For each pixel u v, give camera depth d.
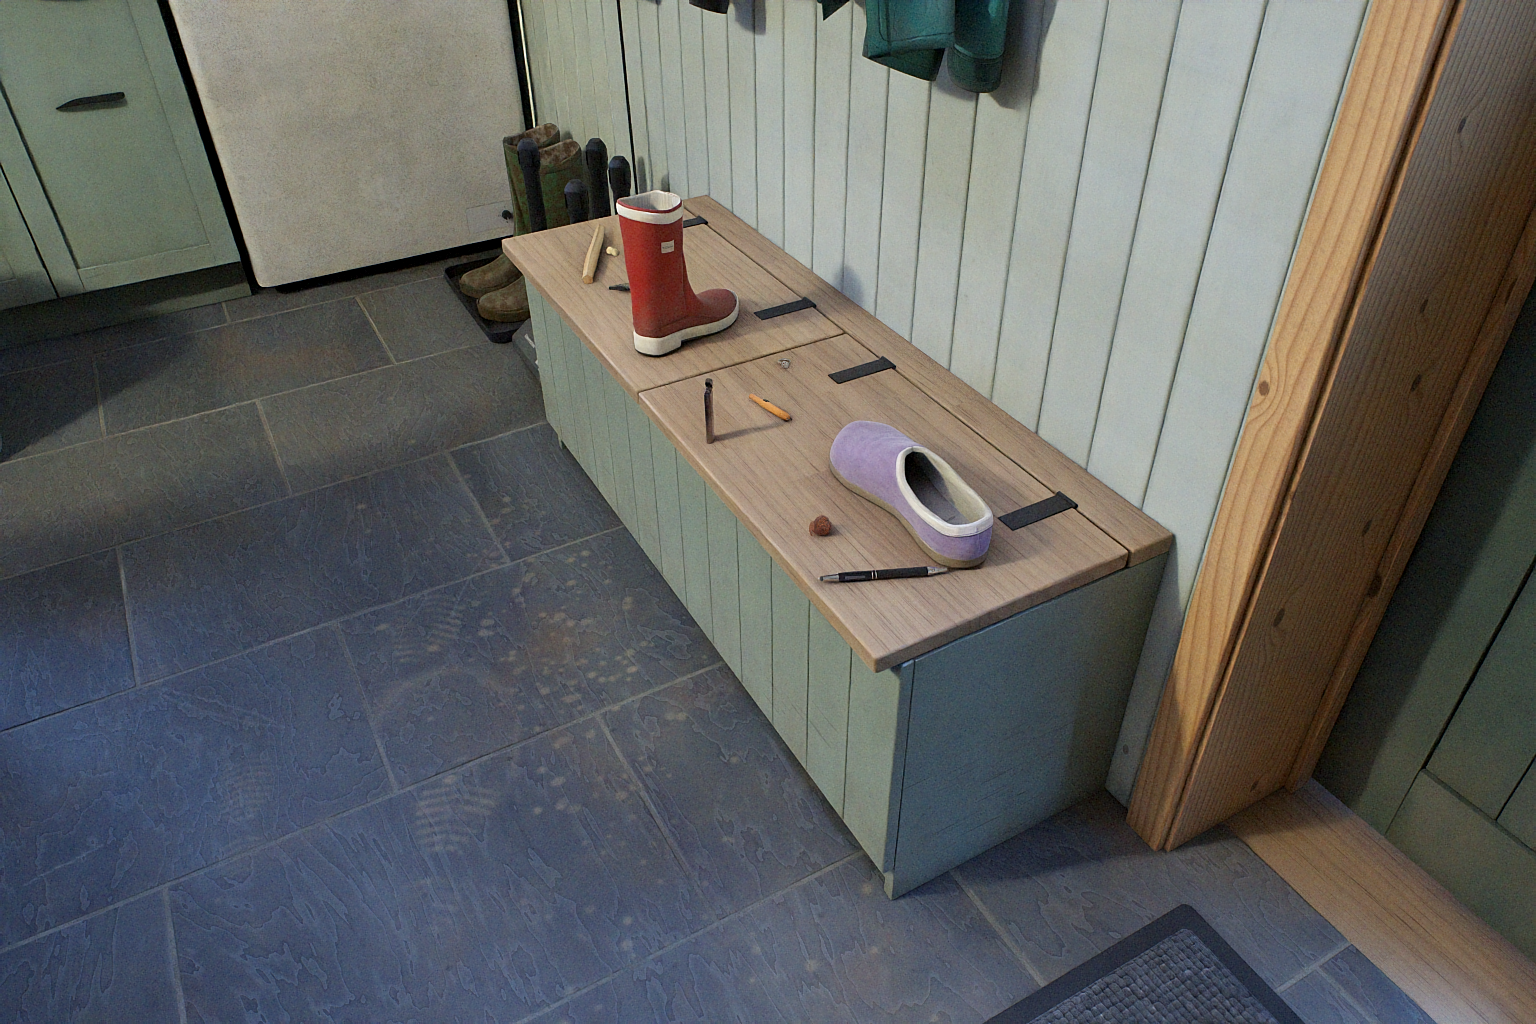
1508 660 1.235
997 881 1.428
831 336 1.650
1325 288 0.980
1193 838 1.477
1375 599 1.313
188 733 1.644
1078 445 1.369
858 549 1.247
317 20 2.486
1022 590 1.188
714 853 1.467
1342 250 0.954
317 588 1.903
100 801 1.546
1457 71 0.860
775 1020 1.285
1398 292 0.992
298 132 2.590
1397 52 0.861
